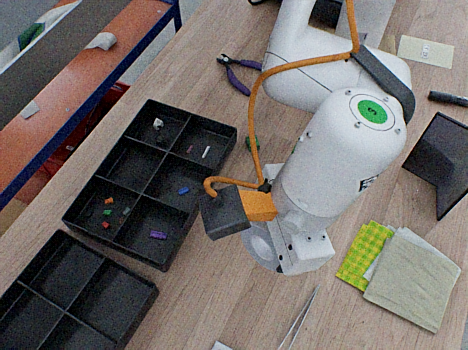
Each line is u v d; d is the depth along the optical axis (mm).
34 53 576
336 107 311
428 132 667
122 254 684
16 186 891
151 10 1191
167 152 751
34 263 647
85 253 683
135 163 779
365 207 722
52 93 1022
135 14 1182
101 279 659
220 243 691
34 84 598
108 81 1047
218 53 942
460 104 835
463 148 643
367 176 323
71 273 665
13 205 1439
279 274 660
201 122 804
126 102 867
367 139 298
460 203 722
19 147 933
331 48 351
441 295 617
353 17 321
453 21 985
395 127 311
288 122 828
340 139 304
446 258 652
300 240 407
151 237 696
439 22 984
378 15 745
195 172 765
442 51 929
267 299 639
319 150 324
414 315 610
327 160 321
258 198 400
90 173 772
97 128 830
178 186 749
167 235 698
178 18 1250
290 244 409
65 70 1065
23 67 568
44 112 988
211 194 369
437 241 685
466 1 1025
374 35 785
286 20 346
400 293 623
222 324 620
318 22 993
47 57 600
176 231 701
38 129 960
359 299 636
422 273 637
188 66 921
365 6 733
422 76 889
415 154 719
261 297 641
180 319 626
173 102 864
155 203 711
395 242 658
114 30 1146
